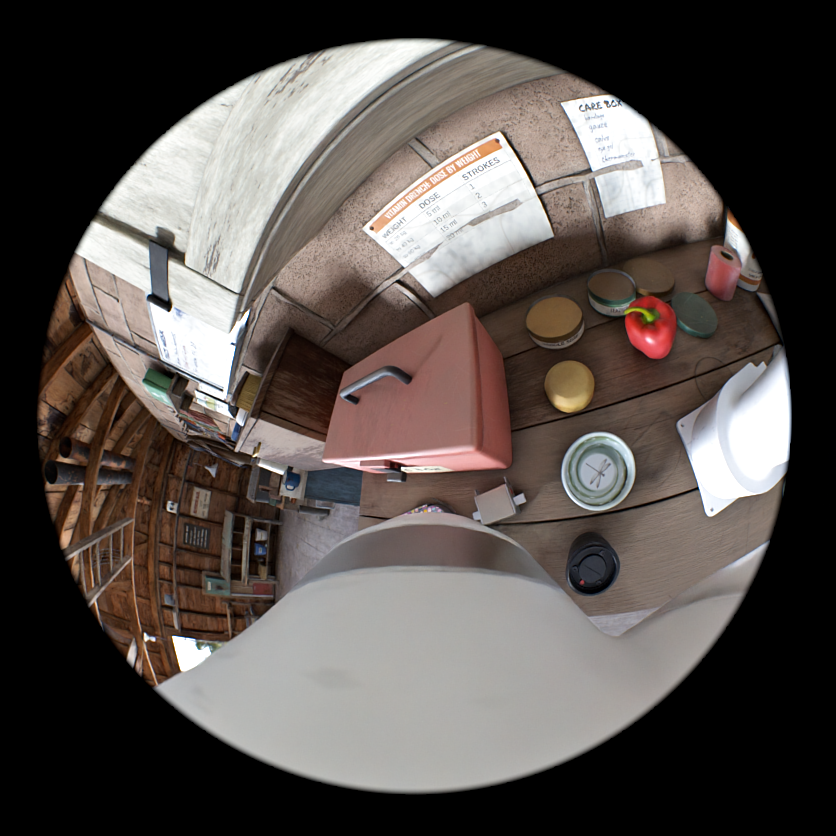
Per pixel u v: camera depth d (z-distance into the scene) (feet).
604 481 0.613
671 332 0.402
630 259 0.682
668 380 0.504
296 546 8.135
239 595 6.935
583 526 0.623
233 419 3.655
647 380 0.585
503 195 0.638
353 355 1.925
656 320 0.449
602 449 0.656
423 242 0.948
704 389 0.352
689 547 0.253
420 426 0.818
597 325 0.827
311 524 7.735
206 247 0.231
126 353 1.322
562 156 0.354
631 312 0.551
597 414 0.734
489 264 1.034
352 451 1.085
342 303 1.381
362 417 1.134
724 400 0.198
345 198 0.658
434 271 1.121
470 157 0.485
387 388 1.068
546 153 0.373
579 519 0.647
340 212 0.777
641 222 0.446
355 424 1.159
